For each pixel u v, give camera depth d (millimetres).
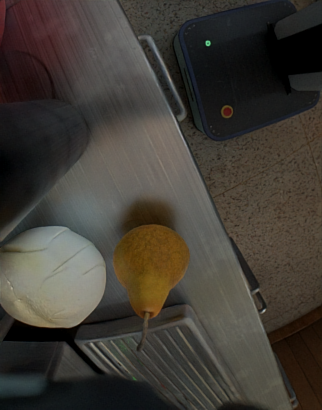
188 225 218
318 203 962
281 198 997
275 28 800
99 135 236
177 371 186
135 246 175
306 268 920
